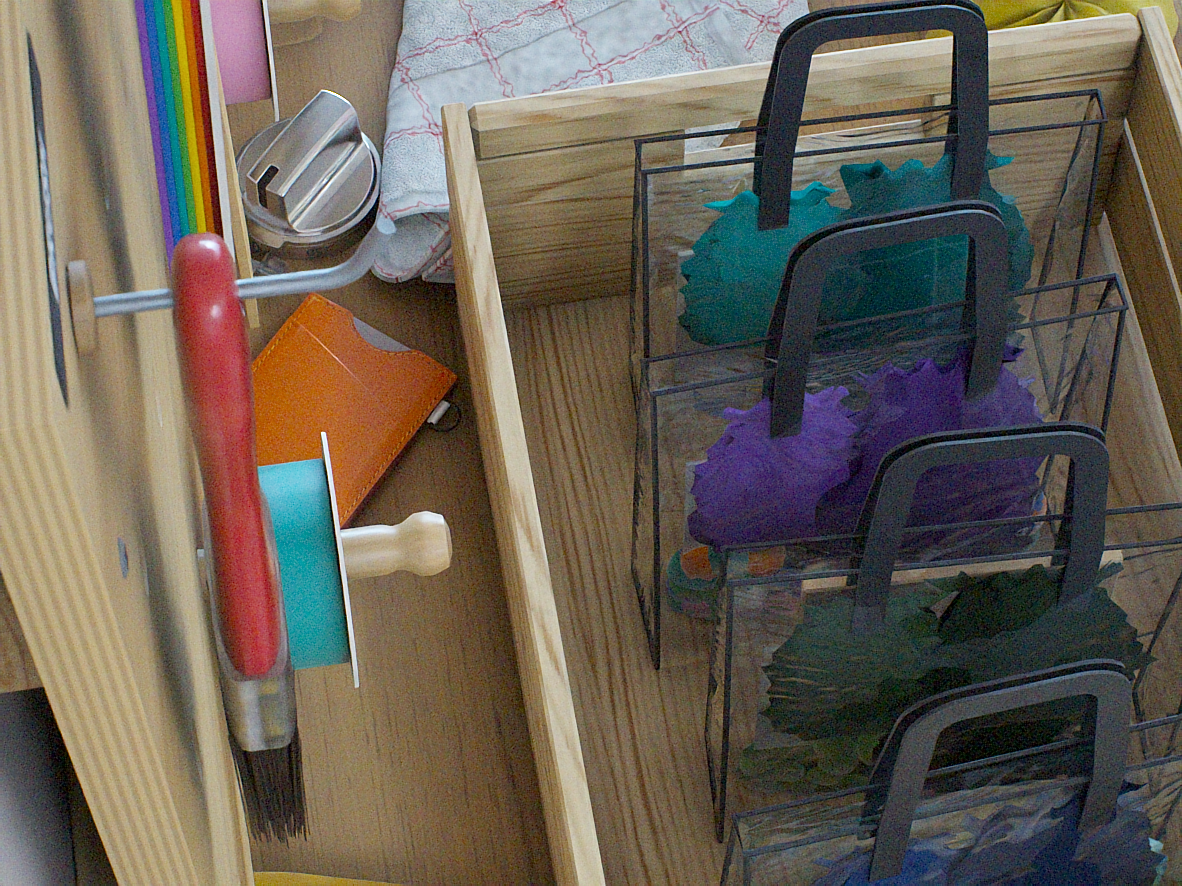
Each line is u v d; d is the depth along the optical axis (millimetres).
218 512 663
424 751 1095
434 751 1095
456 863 1074
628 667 1101
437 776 1090
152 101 685
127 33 939
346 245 1197
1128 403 1154
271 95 1033
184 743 740
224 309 598
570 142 1087
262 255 1197
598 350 1166
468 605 1124
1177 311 1104
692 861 1065
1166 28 1090
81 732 638
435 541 922
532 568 985
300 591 899
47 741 785
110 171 774
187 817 712
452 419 1162
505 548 1069
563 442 1147
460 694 1106
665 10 1245
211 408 615
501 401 1015
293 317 1177
